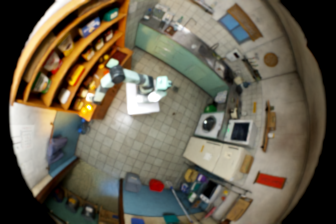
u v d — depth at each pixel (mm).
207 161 1546
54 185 340
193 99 2523
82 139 1446
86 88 939
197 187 1697
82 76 662
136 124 1935
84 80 806
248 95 1916
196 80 2345
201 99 2635
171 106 2263
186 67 2057
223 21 1060
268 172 782
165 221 815
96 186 1400
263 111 1400
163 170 2076
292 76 708
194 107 2517
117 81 544
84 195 1176
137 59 2010
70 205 565
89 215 721
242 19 735
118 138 1768
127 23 972
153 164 2000
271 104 1243
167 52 1833
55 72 328
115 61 1088
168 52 1821
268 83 1402
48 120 466
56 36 141
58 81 359
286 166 501
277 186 452
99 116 1335
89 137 1520
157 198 1508
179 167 2242
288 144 641
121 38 942
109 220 1092
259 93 1609
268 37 666
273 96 1225
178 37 1465
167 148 2156
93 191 1330
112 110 1761
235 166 1039
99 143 1598
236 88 2033
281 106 991
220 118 1868
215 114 2097
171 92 2287
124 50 1151
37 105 195
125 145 1811
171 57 1937
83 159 1394
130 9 718
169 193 1880
